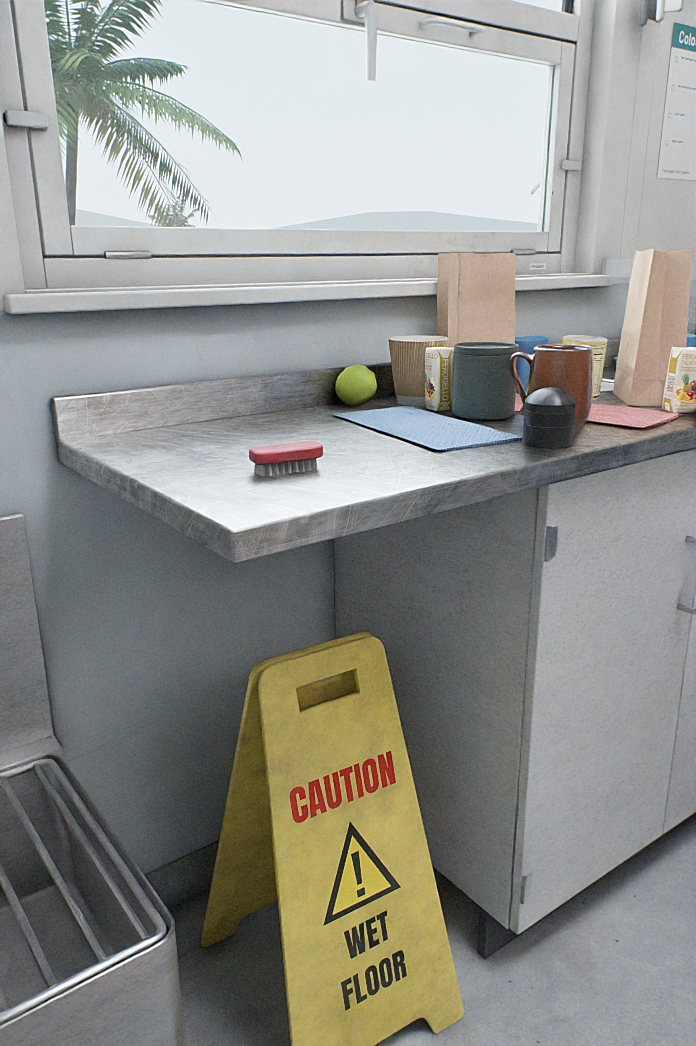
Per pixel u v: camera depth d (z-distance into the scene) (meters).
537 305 1.691
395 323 1.481
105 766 1.352
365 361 1.462
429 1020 1.254
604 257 1.779
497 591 1.193
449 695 1.331
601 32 1.646
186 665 1.397
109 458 1.050
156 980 0.893
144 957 0.875
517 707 1.207
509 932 1.421
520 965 1.385
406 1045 1.248
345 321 1.415
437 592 1.304
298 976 1.137
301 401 1.380
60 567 1.220
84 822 1.162
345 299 1.404
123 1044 0.887
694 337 1.478
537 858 1.292
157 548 1.308
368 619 1.479
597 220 1.735
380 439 1.145
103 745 1.339
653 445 1.154
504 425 1.231
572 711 1.247
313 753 1.149
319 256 1.412
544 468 1.023
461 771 1.345
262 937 1.445
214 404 1.284
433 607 1.320
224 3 1.219
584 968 1.378
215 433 1.194
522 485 1.006
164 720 1.398
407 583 1.364
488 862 1.335
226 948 1.423
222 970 1.380
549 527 1.092
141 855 1.441
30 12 1.065
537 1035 1.262
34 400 1.137
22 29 1.064
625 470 1.172
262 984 1.353
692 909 1.500
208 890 1.549
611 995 1.329
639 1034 1.264
